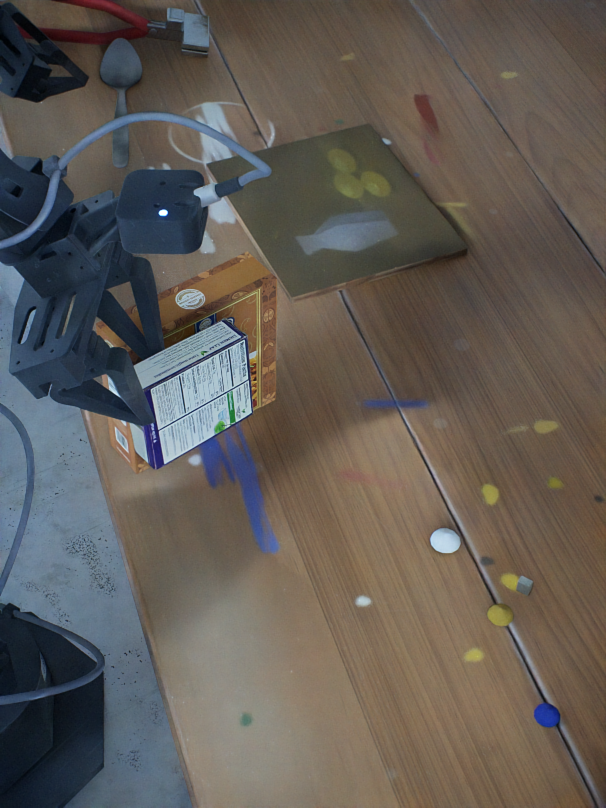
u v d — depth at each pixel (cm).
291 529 96.5
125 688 108.4
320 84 135.3
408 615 91.7
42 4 144.4
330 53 139.2
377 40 141.1
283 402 105.1
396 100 133.7
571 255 118.0
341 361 108.3
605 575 94.4
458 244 117.3
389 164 124.9
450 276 115.8
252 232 117.7
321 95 133.9
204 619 91.1
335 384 106.6
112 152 126.3
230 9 144.6
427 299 113.7
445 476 100.3
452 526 97.1
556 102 134.1
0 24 117.7
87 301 78.2
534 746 85.2
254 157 73.9
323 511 97.7
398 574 94.1
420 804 82.3
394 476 100.2
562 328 111.6
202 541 95.6
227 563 94.3
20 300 82.2
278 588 93.0
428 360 108.7
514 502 98.8
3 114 130.4
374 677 88.3
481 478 100.3
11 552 87.4
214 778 83.1
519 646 90.4
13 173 74.9
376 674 88.5
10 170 74.7
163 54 138.3
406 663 89.1
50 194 75.3
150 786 102.6
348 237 117.6
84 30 141.0
